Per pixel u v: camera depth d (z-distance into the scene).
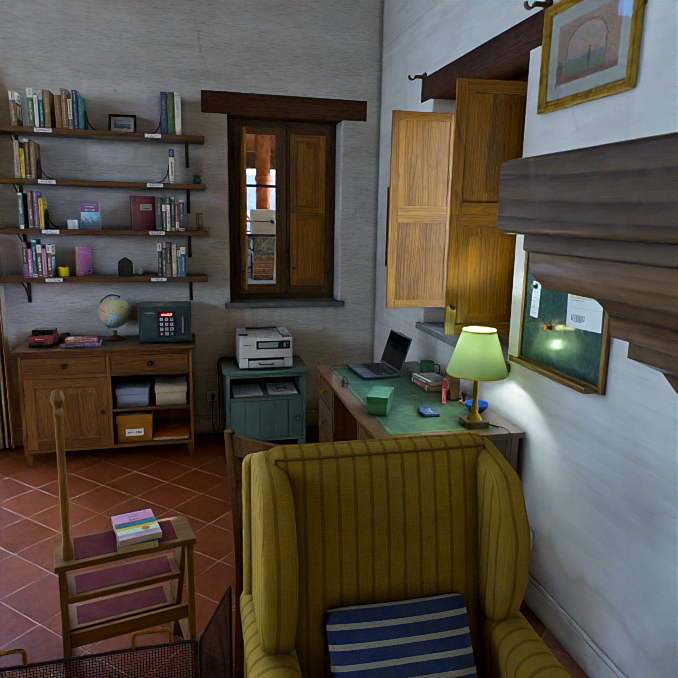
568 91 2.361
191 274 4.516
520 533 1.622
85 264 4.306
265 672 1.490
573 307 2.353
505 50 2.817
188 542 2.096
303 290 4.949
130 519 2.130
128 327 4.530
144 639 2.486
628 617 2.126
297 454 1.648
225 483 3.920
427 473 1.708
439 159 3.658
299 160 4.736
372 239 4.844
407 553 1.694
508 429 2.739
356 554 1.655
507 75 3.071
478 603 1.760
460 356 2.664
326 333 4.899
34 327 4.378
